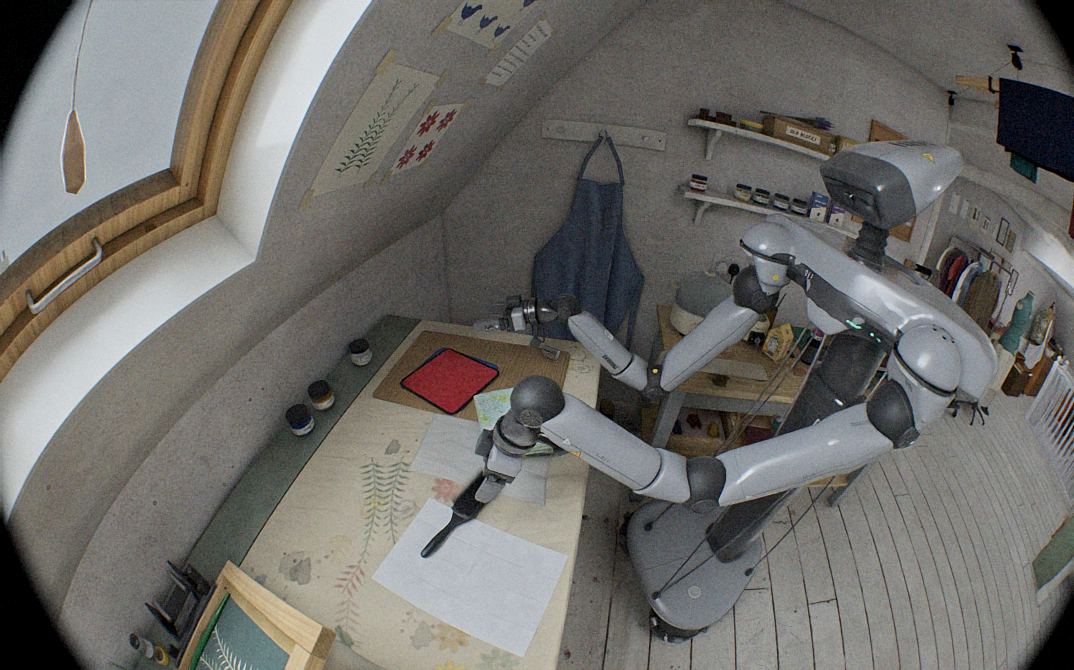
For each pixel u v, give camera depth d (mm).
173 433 418
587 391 963
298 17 246
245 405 636
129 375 241
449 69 538
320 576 462
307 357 863
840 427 430
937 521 1159
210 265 377
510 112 1120
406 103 522
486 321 891
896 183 328
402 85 460
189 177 317
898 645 645
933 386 305
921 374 319
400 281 1337
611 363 915
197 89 229
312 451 704
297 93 304
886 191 341
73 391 130
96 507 169
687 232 1462
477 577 524
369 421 806
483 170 1465
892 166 334
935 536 1078
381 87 417
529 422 476
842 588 1044
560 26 721
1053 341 1602
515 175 1458
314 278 770
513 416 517
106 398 195
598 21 875
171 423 408
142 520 289
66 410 112
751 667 842
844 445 409
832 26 812
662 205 1422
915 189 316
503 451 524
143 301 263
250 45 237
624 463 496
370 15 266
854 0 546
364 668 340
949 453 1594
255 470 618
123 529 231
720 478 506
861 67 867
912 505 1326
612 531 1458
